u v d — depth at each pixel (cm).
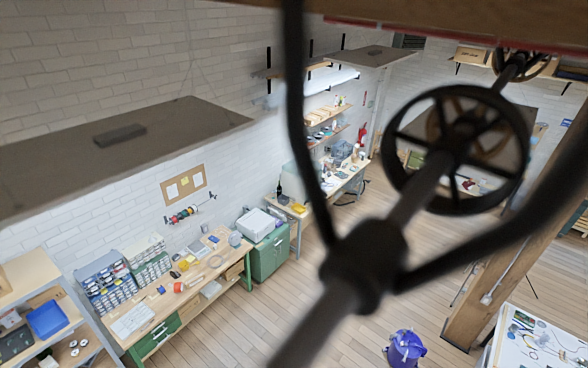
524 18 74.6
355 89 520.7
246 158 358.1
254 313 367.1
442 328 360.7
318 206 51.5
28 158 123.4
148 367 311.7
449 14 83.7
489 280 282.9
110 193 240.0
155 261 287.3
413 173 98.8
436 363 328.7
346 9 100.8
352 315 50.4
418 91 605.6
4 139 175.7
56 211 213.3
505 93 517.3
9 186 107.4
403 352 299.3
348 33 431.9
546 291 414.9
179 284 282.1
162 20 220.5
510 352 268.5
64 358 231.4
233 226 390.4
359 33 457.0
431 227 513.4
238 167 352.8
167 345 330.9
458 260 38.7
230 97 301.3
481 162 84.6
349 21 157.8
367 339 347.1
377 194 585.9
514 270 263.5
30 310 220.9
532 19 73.8
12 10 158.1
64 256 230.2
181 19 231.4
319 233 53.7
